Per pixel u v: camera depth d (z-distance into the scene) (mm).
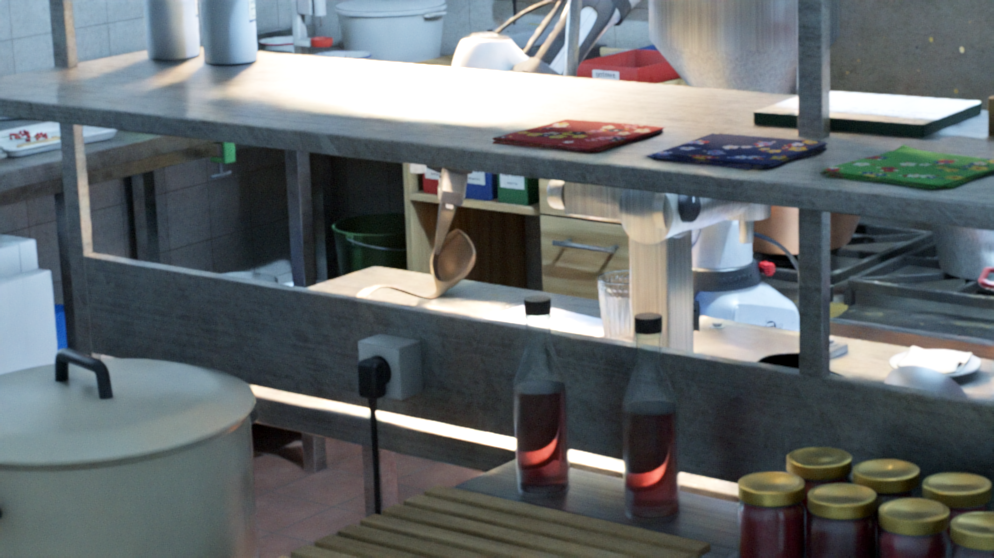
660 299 2900
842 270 4646
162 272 3053
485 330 2722
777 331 3233
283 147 2570
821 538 2220
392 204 6093
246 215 6026
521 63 3418
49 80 2981
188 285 3027
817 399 2451
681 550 2348
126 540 2454
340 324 2868
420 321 2783
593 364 2631
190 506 2490
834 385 2434
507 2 5710
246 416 2558
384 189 6100
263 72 2981
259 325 2959
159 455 2450
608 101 2659
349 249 5774
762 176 2201
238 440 2556
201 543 2509
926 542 2161
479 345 2733
